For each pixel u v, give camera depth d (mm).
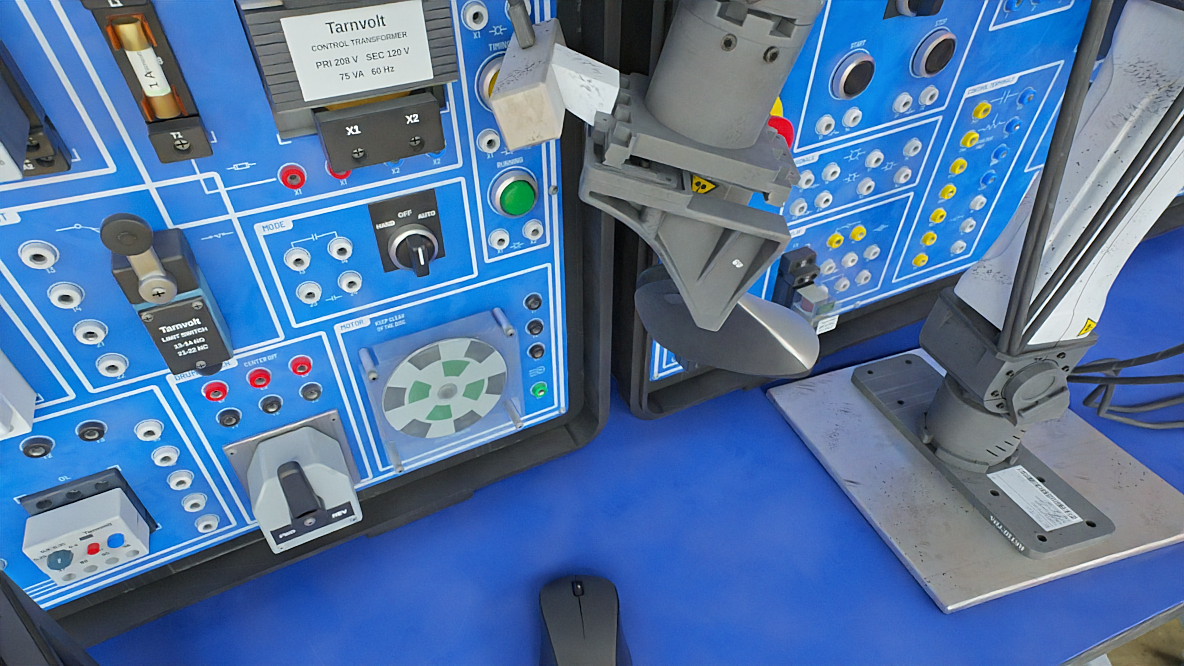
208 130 349
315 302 429
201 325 374
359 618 513
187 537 499
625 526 562
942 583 512
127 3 292
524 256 476
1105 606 511
